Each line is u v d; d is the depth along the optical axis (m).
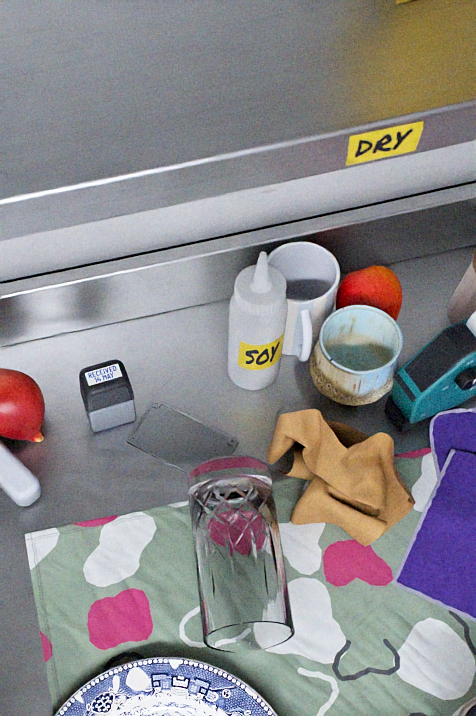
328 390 0.960
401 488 0.886
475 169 1.014
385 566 0.923
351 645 0.890
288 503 0.958
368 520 0.887
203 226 0.993
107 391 0.935
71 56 0.546
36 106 0.530
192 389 1.024
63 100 0.531
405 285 1.073
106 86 0.534
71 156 0.512
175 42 0.547
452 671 0.875
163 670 0.865
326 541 0.937
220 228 1.002
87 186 0.505
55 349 1.055
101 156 0.511
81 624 0.911
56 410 1.020
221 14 0.555
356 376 0.923
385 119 0.514
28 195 0.502
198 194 0.530
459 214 1.032
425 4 0.550
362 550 0.932
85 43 0.550
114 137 0.517
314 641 0.893
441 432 0.984
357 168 0.968
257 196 0.971
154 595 0.920
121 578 0.929
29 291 0.983
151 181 0.512
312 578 0.921
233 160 0.512
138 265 0.990
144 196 0.521
